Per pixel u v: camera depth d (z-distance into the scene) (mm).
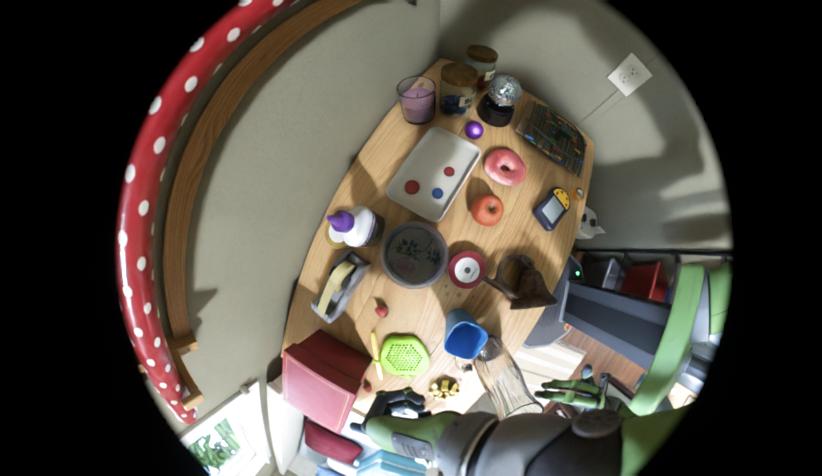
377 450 615
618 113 180
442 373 354
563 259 337
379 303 358
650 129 122
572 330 1064
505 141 339
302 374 235
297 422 530
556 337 820
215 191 109
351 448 545
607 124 238
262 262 243
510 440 55
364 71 209
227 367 170
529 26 130
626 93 112
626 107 145
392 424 109
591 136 319
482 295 348
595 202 557
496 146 341
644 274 451
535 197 339
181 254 73
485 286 347
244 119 99
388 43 188
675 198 158
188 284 92
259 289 254
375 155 354
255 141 133
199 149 59
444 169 340
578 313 676
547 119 286
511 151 314
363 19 107
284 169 207
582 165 309
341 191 359
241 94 69
